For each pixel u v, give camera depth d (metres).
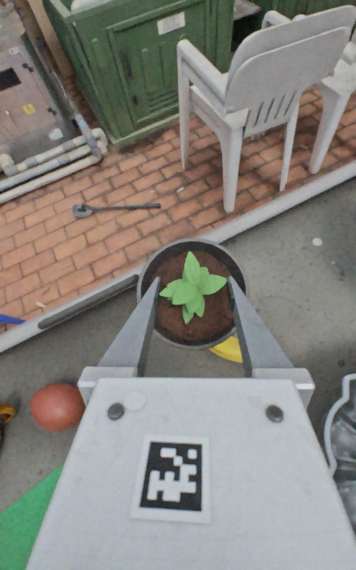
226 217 1.492
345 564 0.059
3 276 1.483
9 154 1.813
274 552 0.062
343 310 0.390
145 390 0.102
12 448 0.356
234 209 1.511
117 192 1.679
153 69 1.607
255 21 1.775
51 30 2.124
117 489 0.074
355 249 0.432
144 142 1.876
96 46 1.377
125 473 0.077
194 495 0.072
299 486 0.073
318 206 0.479
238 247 0.459
